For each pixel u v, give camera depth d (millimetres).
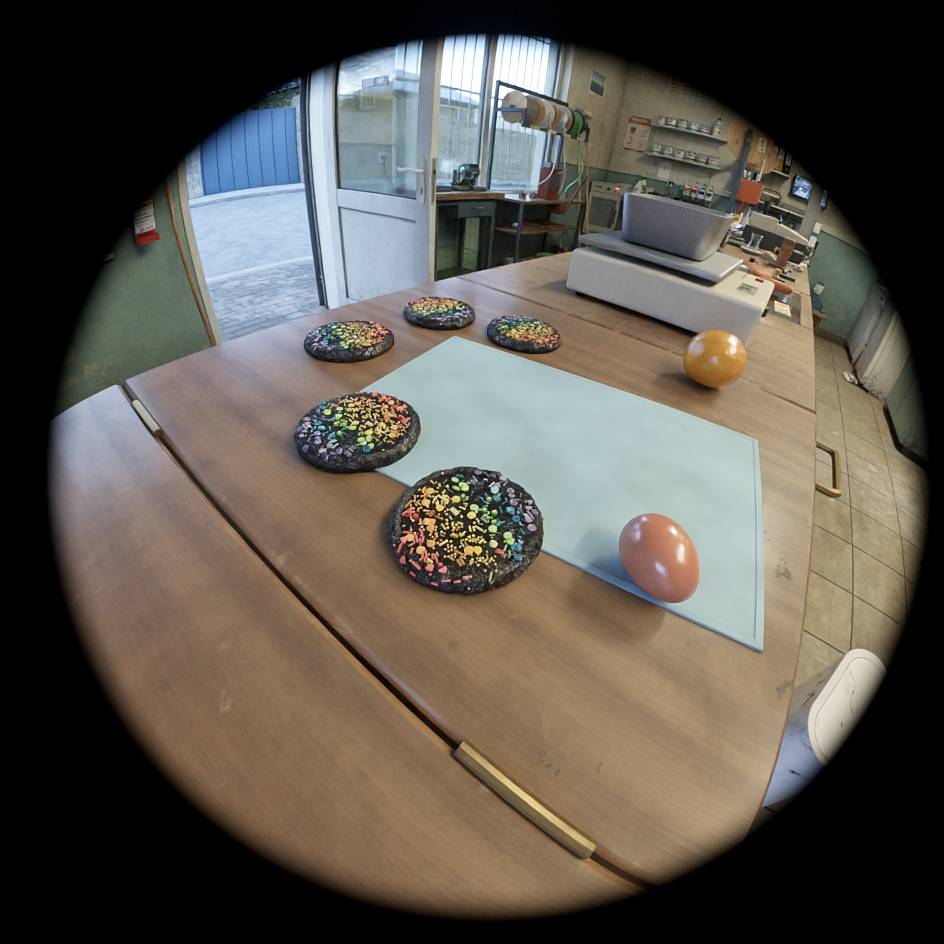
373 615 207
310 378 382
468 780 155
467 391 387
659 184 4380
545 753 166
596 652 204
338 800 143
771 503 310
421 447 314
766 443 380
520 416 363
